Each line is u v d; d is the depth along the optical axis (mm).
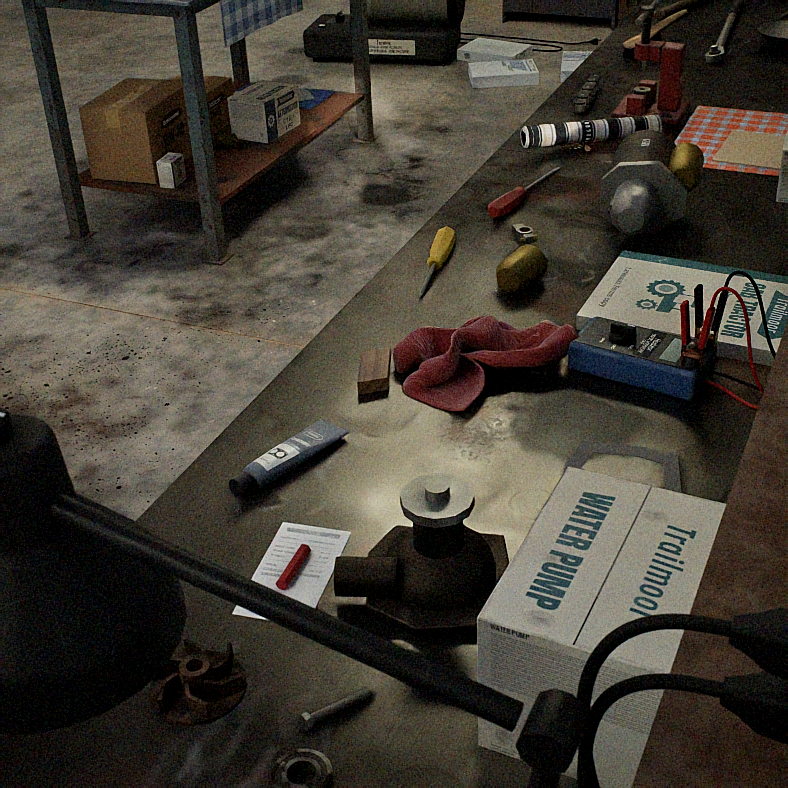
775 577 707
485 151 4625
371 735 1028
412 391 1485
